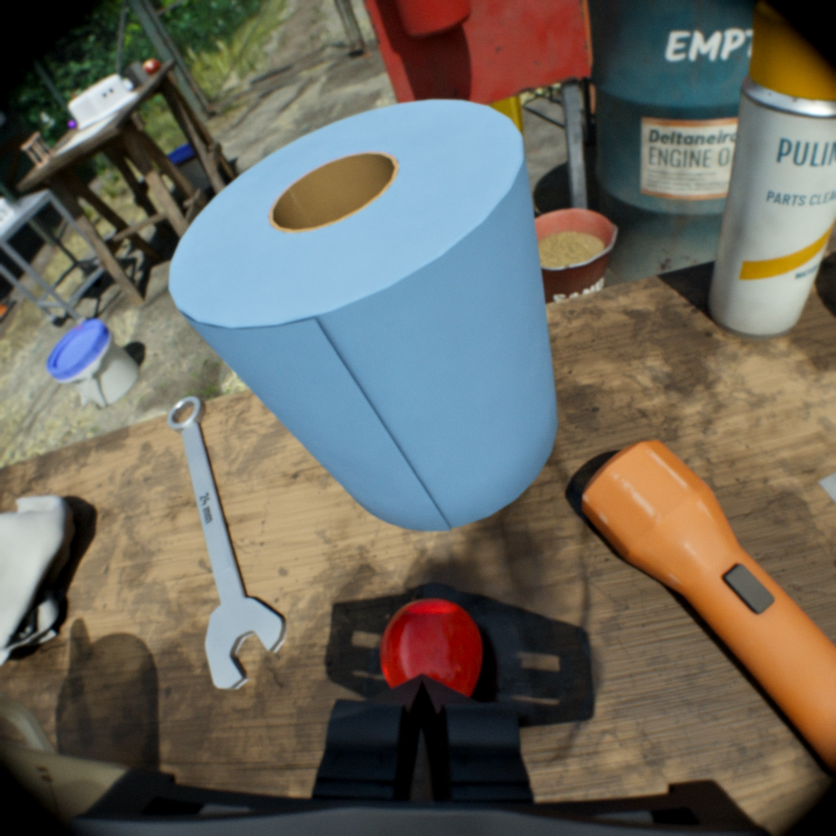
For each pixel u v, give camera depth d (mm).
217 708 281
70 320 2691
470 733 120
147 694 299
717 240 1251
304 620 299
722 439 285
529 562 279
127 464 438
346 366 178
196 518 374
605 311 370
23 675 336
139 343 2245
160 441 441
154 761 271
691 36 864
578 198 1423
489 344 199
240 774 255
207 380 1899
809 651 180
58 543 356
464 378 202
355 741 118
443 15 885
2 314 3152
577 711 229
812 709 172
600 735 220
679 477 227
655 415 308
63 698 314
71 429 2022
